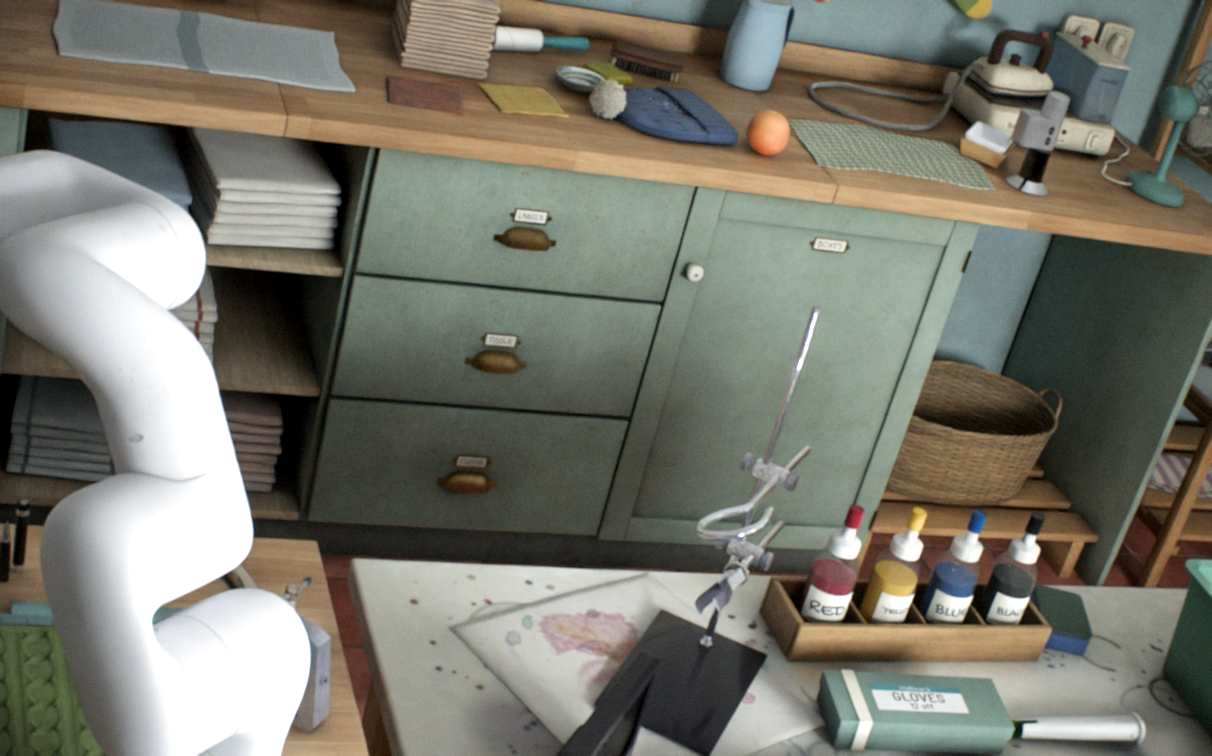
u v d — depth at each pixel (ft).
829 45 12.503
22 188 4.253
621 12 11.955
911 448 12.608
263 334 10.814
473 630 6.200
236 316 10.933
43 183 4.308
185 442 3.972
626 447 11.093
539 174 9.982
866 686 6.223
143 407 3.939
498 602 6.395
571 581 6.628
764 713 6.179
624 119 10.488
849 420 11.498
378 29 11.008
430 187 9.841
